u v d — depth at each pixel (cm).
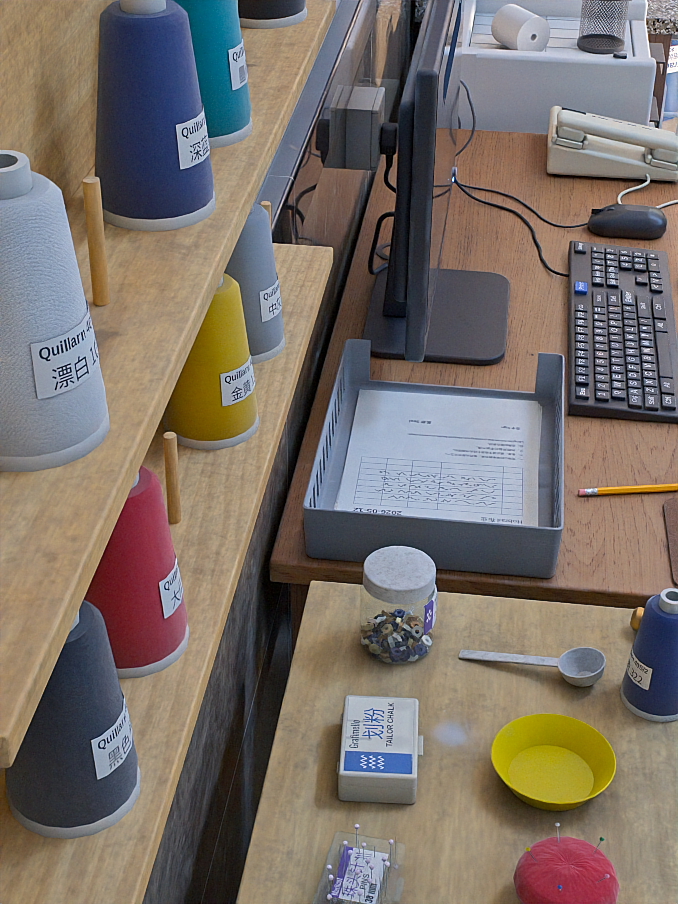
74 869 66.0
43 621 49.2
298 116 159.2
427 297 162.6
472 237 213.2
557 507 151.1
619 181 230.5
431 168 153.8
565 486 161.5
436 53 152.5
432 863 113.9
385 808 118.5
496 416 172.0
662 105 296.6
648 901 111.2
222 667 132.7
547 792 119.6
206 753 128.1
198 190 74.5
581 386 175.7
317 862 113.8
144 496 72.5
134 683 76.1
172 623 76.3
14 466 56.3
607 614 138.9
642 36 265.0
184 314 67.1
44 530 53.4
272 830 116.4
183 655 77.9
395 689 130.0
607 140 233.5
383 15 234.2
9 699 46.1
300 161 149.6
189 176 73.7
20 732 46.1
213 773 132.5
